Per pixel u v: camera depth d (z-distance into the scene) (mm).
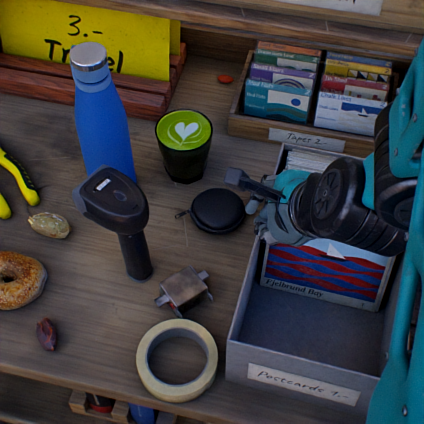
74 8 1067
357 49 1541
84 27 1085
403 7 837
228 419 804
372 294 867
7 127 1095
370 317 881
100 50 806
